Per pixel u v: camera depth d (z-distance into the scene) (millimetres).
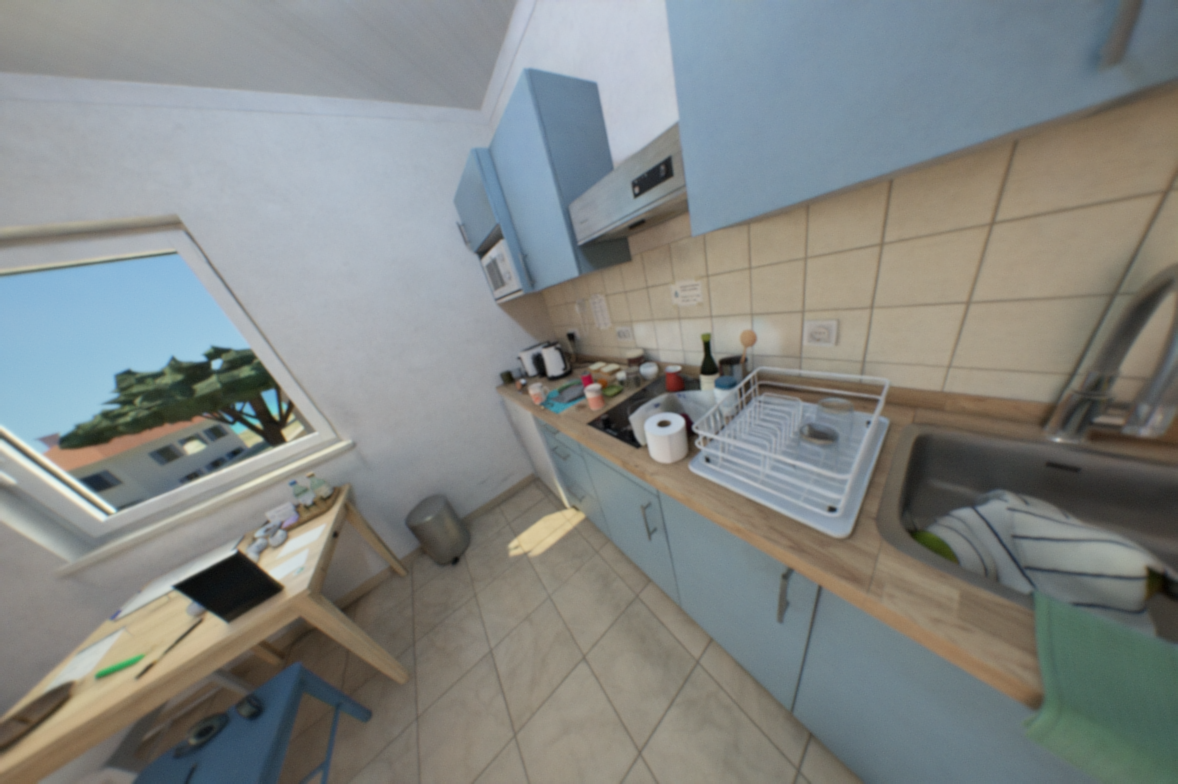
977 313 517
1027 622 288
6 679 912
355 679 1178
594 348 1754
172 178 963
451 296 1630
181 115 949
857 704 504
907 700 411
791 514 481
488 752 872
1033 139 400
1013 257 459
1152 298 347
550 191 943
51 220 834
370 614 1466
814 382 805
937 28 282
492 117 1514
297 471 1332
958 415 583
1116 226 378
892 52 311
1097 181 375
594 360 1790
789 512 483
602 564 1402
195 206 1007
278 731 722
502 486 2068
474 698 1017
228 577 755
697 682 901
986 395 552
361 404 1451
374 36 963
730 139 479
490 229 1303
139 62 812
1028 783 318
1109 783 214
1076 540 352
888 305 616
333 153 1212
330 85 1091
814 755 702
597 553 1469
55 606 955
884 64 319
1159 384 295
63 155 826
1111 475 413
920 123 318
